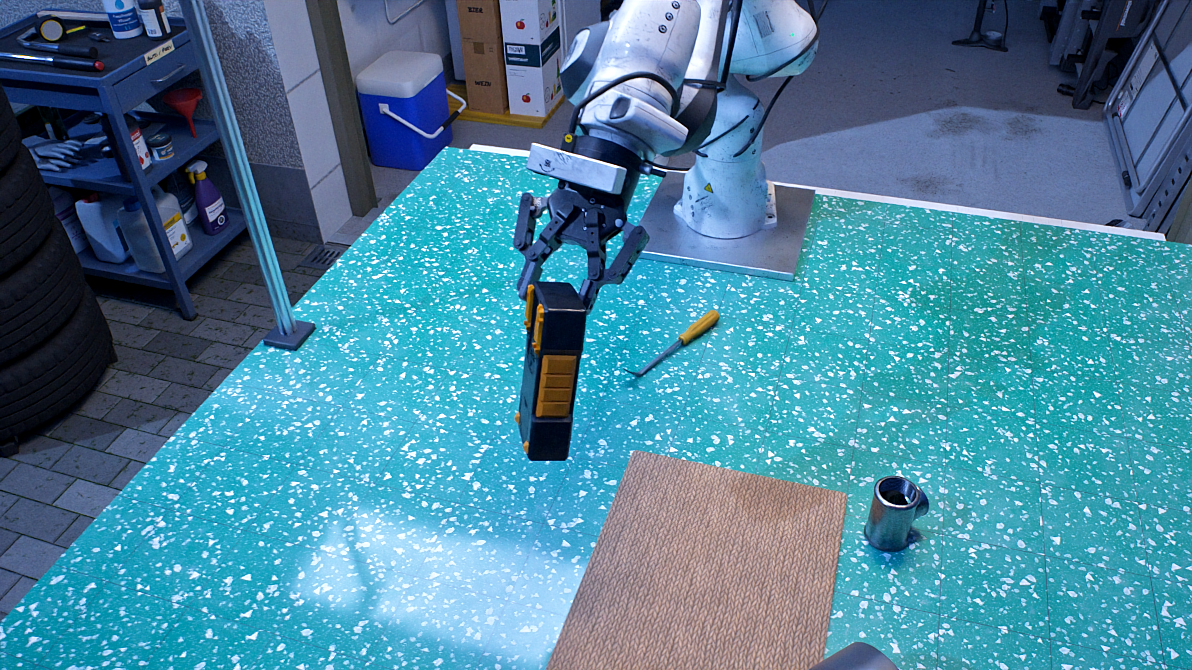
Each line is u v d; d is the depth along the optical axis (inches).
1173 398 49.74
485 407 50.94
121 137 98.40
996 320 55.66
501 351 54.75
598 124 34.62
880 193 133.80
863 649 33.93
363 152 128.79
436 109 143.09
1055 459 46.51
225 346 110.11
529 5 143.26
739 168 59.91
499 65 150.90
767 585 40.93
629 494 45.42
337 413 50.90
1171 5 137.20
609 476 46.62
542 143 149.43
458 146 149.55
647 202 67.89
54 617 40.69
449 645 39.19
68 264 96.53
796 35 53.63
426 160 142.89
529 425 34.96
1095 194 132.09
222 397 52.22
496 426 49.73
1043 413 49.18
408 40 153.16
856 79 166.13
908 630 39.04
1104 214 127.72
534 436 34.69
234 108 117.45
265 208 126.52
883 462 46.77
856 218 65.32
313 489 46.49
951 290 58.21
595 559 42.37
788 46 53.86
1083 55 152.95
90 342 100.05
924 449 47.39
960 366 52.42
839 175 138.32
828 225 64.68
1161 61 134.50
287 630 39.96
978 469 46.17
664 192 67.73
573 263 61.86
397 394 52.00
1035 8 193.76
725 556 42.27
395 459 47.99
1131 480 45.20
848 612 39.86
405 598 41.15
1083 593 40.13
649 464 46.97
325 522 44.76
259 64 111.92
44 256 92.87
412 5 151.54
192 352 109.37
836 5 197.40
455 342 55.55
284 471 47.53
